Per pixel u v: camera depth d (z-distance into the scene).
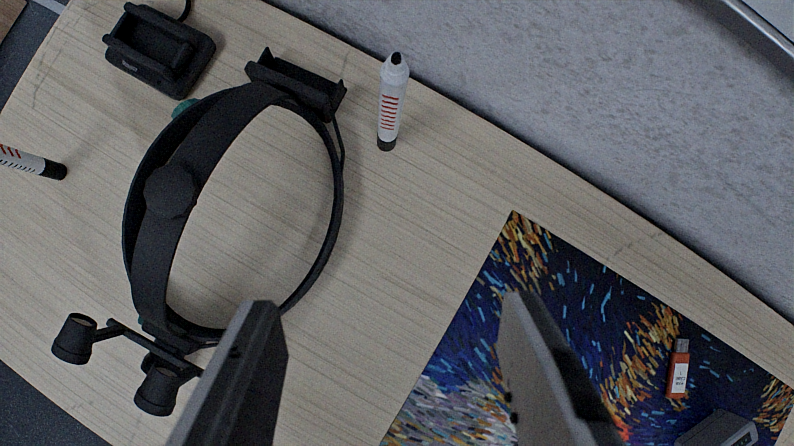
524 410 0.091
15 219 0.348
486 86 0.343
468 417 0.349
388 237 0.357
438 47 0.326
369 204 0.358
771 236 0.286
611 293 0.358
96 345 0.345
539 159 0.364
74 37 0.359
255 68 0.315
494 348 0.353
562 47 0.246
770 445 0.354
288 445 0.345
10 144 0.352
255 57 0.362
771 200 0.249
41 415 1.101
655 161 0.300
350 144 0.360
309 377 0.348
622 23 0.201
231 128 0.250
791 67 0.140
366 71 0.364
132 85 0.358
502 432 0.349
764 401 0.356
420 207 0.359
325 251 0.325
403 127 0.362
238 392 0.079
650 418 0.353
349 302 0.353
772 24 0.134
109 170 0.353
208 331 0.331
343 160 0.336
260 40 0.363
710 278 0.362
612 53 0.226
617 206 0.363
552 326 0.092
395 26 0.329
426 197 0.359
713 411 0.354
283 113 0.360
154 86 0.344
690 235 0.374
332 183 0.358
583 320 0.356
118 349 0.345
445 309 0.354
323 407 0.347
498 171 0.362
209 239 0.353
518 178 0.362
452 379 0.350
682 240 0.394
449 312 0.354
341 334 0.351
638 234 0.363
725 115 0.212
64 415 1.104
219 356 0.087
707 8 0.144
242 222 0.354
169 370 0.260
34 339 0.343
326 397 0.348
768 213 0.264
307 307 0.352
